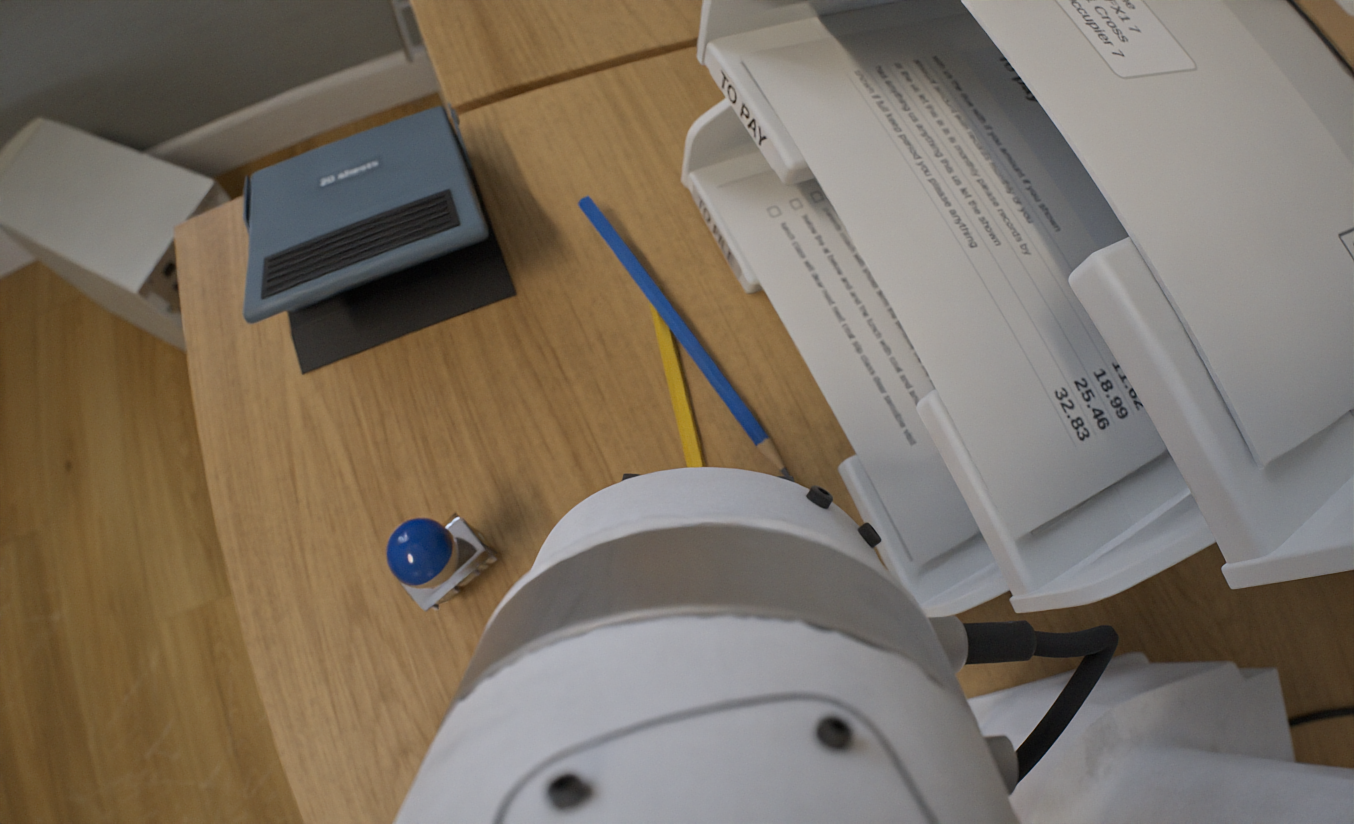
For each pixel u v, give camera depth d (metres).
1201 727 0.210
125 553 0.958
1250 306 0.127
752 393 0.327
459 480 0.304
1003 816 0.056
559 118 0.380
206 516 0.992
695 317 0.340
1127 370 0.133
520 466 0.309
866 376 0.317
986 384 0.217
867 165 0.246
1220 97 0.152
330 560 0.287
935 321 0.224
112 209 0.774
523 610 0.085
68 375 1.055
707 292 0.345
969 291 0.229
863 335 0.324
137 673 0.894
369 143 0.314
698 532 0.088
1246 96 0.154
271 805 0.849
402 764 0.260
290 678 0.268
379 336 0.324
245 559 0.284
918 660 0.073
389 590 0.285
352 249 0.264
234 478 0.297
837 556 0.088
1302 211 0.140
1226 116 0.150
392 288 0.328
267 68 1.086
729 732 0.053
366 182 0.296
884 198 0.241
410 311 0.328
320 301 0.324
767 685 0.059
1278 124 0.152
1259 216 0.138
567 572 0.087
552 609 0.080
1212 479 0.119
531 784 0.050
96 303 1.109
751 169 0.357
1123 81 0.149
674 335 0.336
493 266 0.337
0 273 1.108
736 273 0.345
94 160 0.802
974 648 0.117
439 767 0.062
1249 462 0.116
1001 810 0.056
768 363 0.333
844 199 0.239
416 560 0.222
